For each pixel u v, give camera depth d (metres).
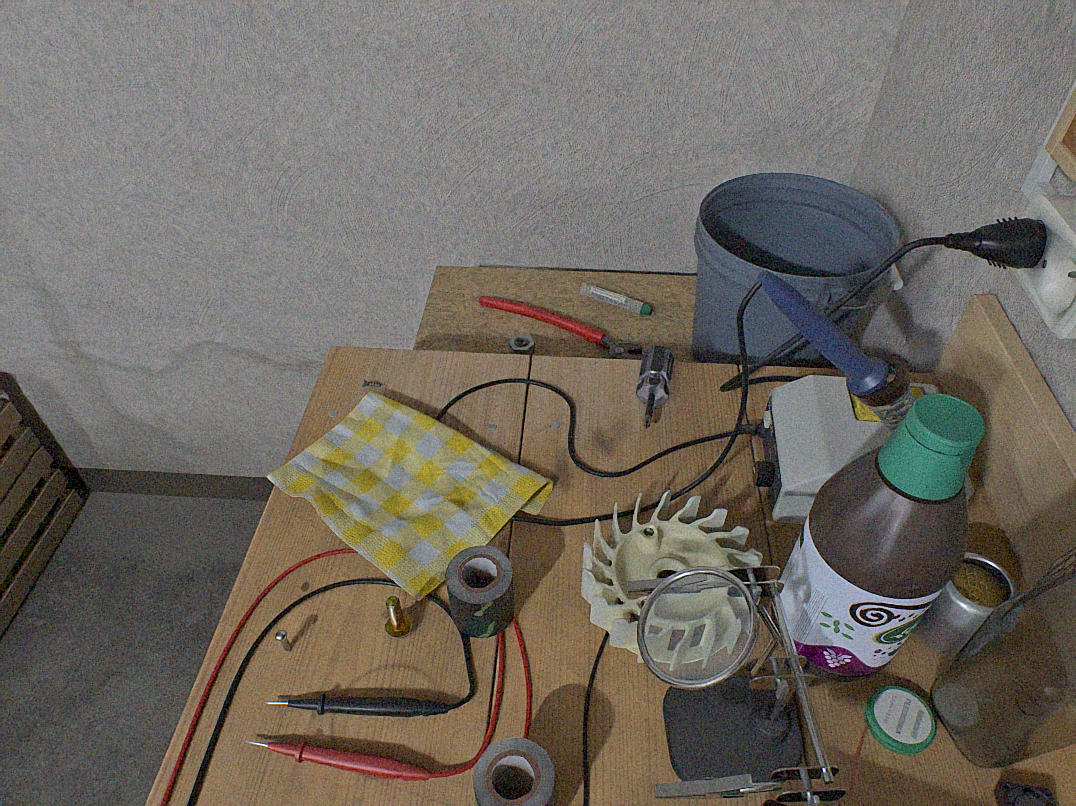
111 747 1.375
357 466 0.675
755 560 0.557
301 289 1.314
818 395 0.640
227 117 1.096
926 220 0.851
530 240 1.212
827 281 0.764
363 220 1.205
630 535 0.575
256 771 0.493
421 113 1.072
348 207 1.190
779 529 0.630
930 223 0.840
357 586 0.590
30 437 1.573
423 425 0.688
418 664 0.545
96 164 1.165
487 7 0.966
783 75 1.002
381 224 1.208
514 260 1.241
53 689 1.451
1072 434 0.571
